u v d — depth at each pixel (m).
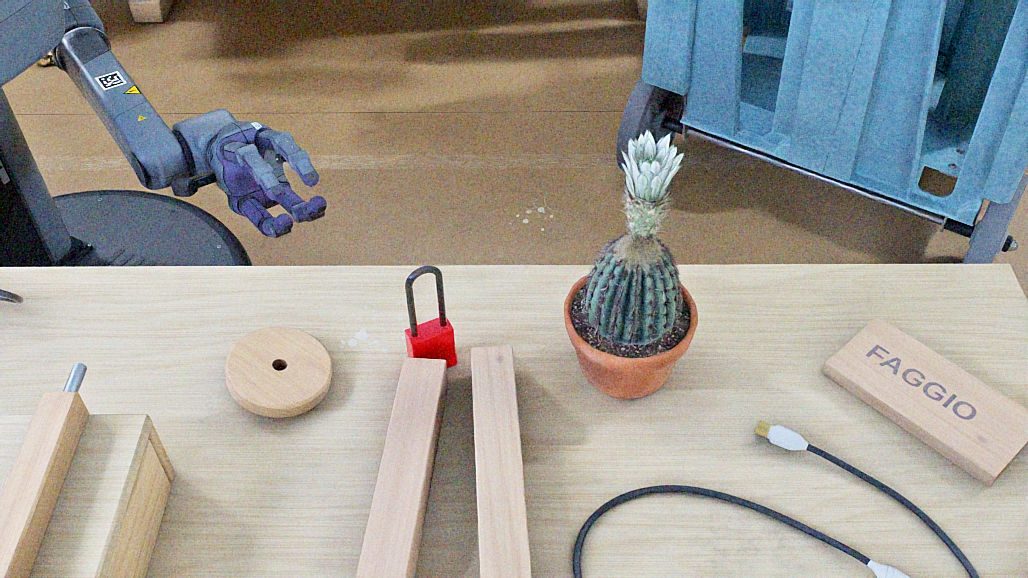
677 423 0.801
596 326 0.777
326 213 2.112
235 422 0.806
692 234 2.056
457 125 2.315
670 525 0.738
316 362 0.824
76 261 1.641
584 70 2.461
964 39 1.752
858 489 0.757
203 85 2.435
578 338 0.776
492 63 2.486
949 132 1.846
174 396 0.825
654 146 0.719
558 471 0.771
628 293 0.751
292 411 0.796
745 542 0.728
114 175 2.205
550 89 2.408
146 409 0.816
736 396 0.819
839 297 0.893
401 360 0.849
